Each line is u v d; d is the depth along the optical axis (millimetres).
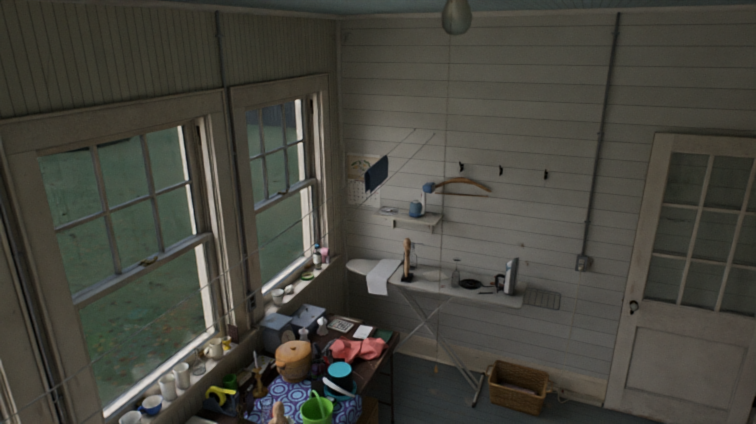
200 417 2500
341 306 4229
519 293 3370
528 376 3706
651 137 2979
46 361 1772
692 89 2821
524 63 3128
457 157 3496
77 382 1903
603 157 3119
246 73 2652
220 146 2503
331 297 4017
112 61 1893
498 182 3436
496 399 3574
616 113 3012
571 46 2993
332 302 4047
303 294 3528
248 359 3009
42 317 1745
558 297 3529
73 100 1767
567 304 3519
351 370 2636
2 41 1529
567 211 3313
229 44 2498
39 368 1745
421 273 3658
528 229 3458
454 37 3246
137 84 2012
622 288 3331
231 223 2663
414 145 3595
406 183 3717
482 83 3268
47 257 1730
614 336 3457
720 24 2678
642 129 2984
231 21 2491
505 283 3345
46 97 1676
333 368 2647
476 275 3626
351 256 4130
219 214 2590
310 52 3239
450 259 3773
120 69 1930
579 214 3288
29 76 1616
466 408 3570
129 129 1981
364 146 3758
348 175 3885
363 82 3597
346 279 4190
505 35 3120
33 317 1708
